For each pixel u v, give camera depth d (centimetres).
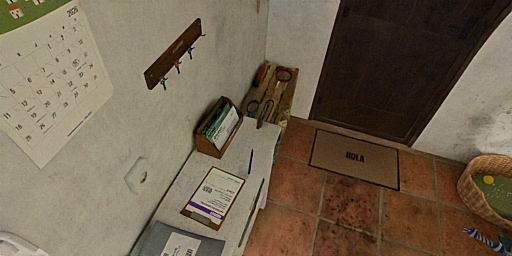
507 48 169.1
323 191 212.8
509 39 165.8
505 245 194.2
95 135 69.6
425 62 191.8
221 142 128.6
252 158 129.5
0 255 94.3
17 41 45.5
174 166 118.7
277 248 183.6
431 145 237.0
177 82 101.7
